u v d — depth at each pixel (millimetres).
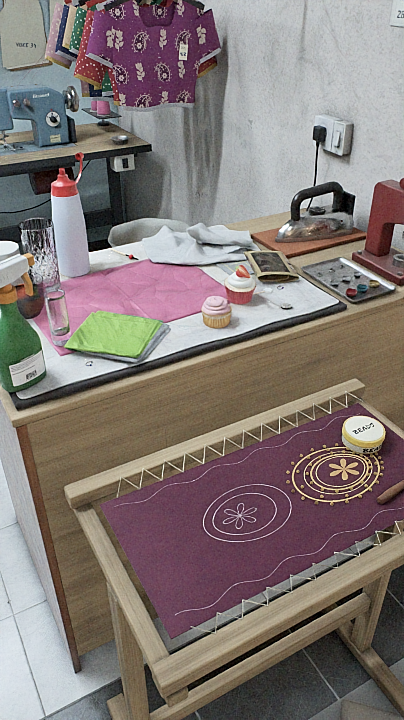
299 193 1520
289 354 1240
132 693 1000
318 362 1300
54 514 1135
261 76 1912
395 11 1391
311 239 1569
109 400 1062
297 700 1382
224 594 815
